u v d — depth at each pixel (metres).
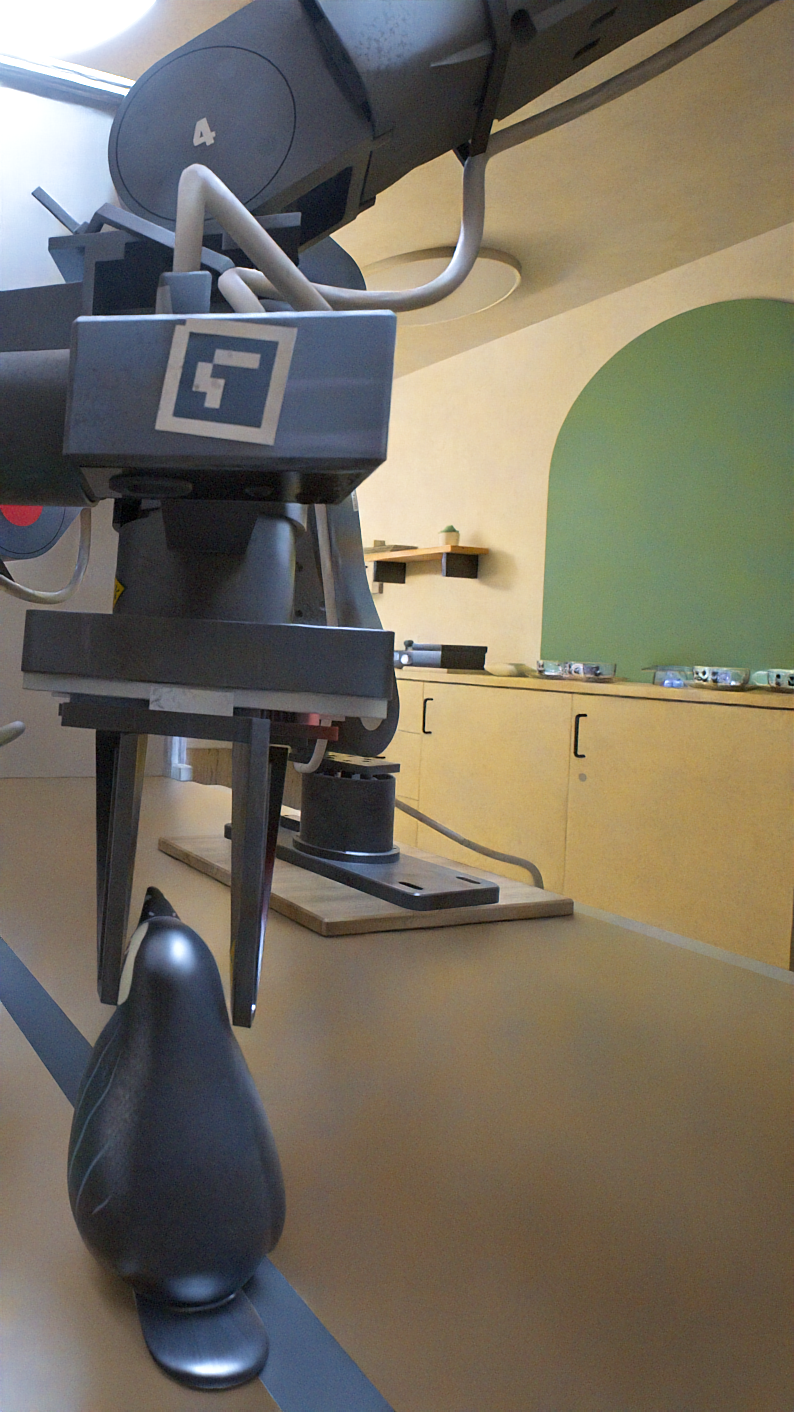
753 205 2.319
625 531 2.811
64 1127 0.269
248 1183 0.191
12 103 0.925
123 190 0.257
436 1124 0.279
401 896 0.483
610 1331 0.195
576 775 2.534
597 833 2.464
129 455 0.174
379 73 0.226
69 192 0.949
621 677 2.574
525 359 3.232
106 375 0.175
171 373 0.171
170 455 0.172
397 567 3.778
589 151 2.103
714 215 2.378
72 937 0.442
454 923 0.484
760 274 2.470
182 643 0.223
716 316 2.563
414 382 3.786
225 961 0.417
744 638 2.458
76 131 0.950
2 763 0.938
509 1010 0.372
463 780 2.938
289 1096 0.293
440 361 3.642
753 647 2.435
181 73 0.251
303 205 0.274
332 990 0.386
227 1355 0.179
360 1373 0.181
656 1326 0.197
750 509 2.456
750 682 2.439
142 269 0.266
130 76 1.894
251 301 0.219
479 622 3.394
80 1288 0.202
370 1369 0.182
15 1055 0.314
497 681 2.804
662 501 2.698
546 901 0.508
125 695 0.234
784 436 2.380
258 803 0.213
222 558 0.235
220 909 0.499
